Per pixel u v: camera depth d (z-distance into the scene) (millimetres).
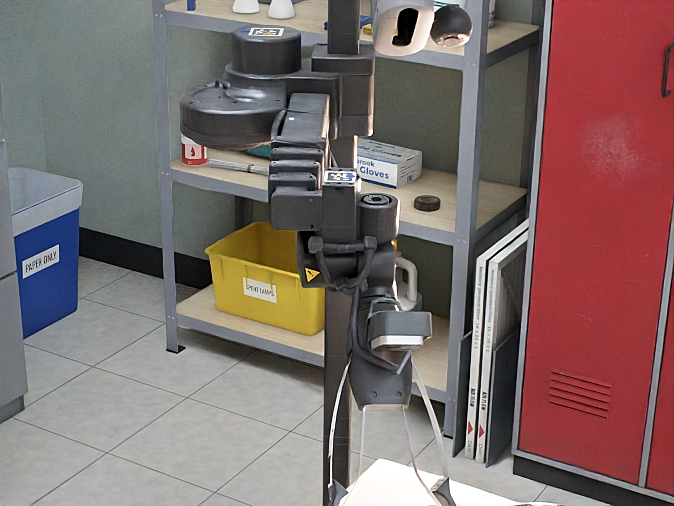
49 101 3845
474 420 2899
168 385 3241
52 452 2939
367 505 1469
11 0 3666
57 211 3427
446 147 3194
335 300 1675
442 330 3284
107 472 2866
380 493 1492
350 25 1533
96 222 3912
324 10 3059
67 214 3474
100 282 3814
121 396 3185
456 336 2920
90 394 3191
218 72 3482
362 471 2888
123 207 3832
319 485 2833
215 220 3663
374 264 1250
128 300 3701
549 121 2530
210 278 3743
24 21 3729
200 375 3292
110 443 2980
